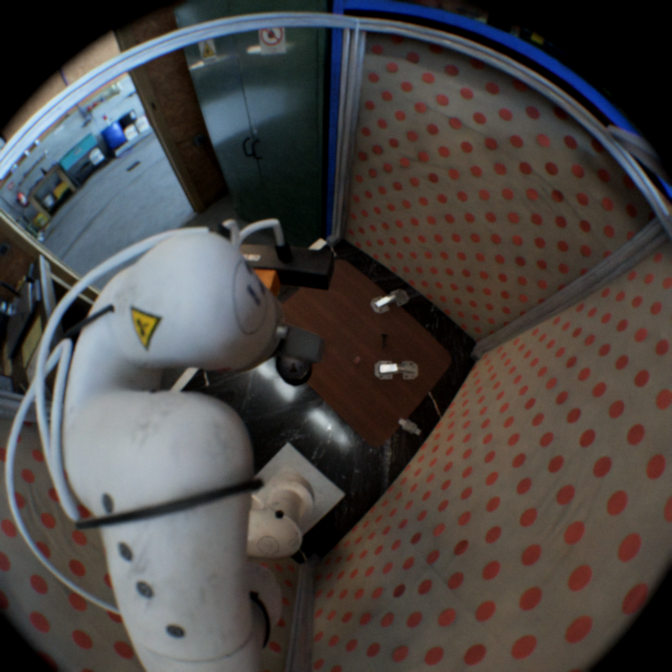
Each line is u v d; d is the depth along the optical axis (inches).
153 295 3.60
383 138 13.76
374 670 5.22
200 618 2.32
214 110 26.85
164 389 54.11
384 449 24.37
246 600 3.36
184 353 4.22
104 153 86.51
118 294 4.06
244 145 32.55
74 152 54.87
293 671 6.57
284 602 14.03
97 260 64.31
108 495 2.55
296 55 11.95
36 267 25.37
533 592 3.81
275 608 5.36
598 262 8.23
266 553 11.81
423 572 9.81
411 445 24.44
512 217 12.19
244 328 5.02
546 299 14.77
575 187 6.17
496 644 3.03
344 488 23.51
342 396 25.34
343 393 25.41
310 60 12.43
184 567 2.57
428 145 12.03
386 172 16.93
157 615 1.98
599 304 8.52
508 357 18.93
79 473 2.75
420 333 26.90
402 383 25.67
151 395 3.80
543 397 11.11
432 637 5.41
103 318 4.11
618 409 4.92
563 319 12.58
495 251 15.89
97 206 73.79
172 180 72.95
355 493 23.40
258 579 5.82
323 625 11.07
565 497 5.66
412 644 5.69
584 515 4.18
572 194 6.75
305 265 8.07
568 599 2.29
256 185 45.17
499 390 17.12
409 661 4.79
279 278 8.68
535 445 9.52
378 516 20.18
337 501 22.66
